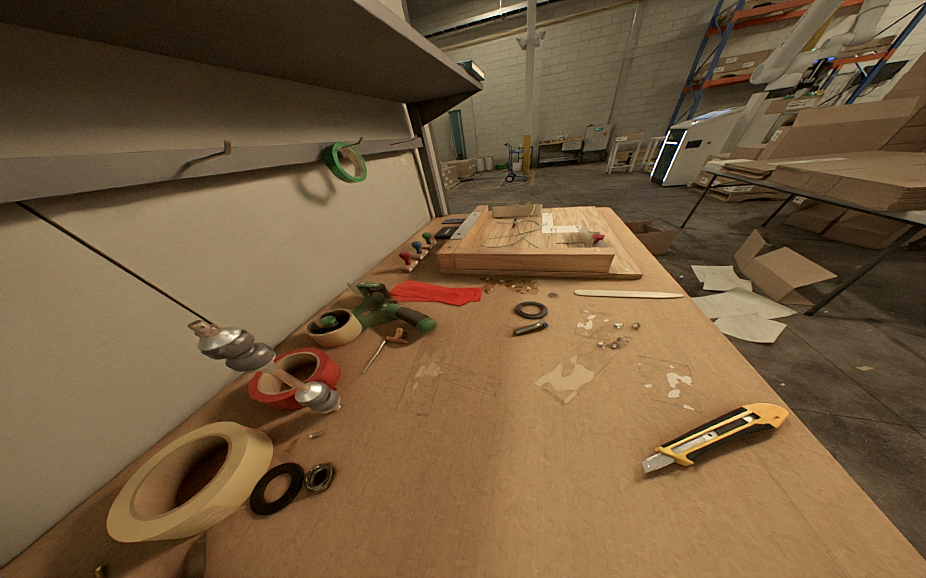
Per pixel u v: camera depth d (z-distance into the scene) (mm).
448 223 1046
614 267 543
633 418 279
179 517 216
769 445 242
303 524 232
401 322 485
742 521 200
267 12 247
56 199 255
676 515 207
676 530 200
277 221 476
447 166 7180
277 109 462
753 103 3177
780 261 1471
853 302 1344
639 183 4372
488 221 957
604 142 7022
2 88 226
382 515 231
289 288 509
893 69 5137
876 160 1243
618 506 217
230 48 307
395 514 230
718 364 324
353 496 246
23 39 234
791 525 195
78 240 271
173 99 331
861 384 968
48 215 252
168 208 334
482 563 197
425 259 743
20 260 240
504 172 7674
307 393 279
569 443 264
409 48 382
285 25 274
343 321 474
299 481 260
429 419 306
